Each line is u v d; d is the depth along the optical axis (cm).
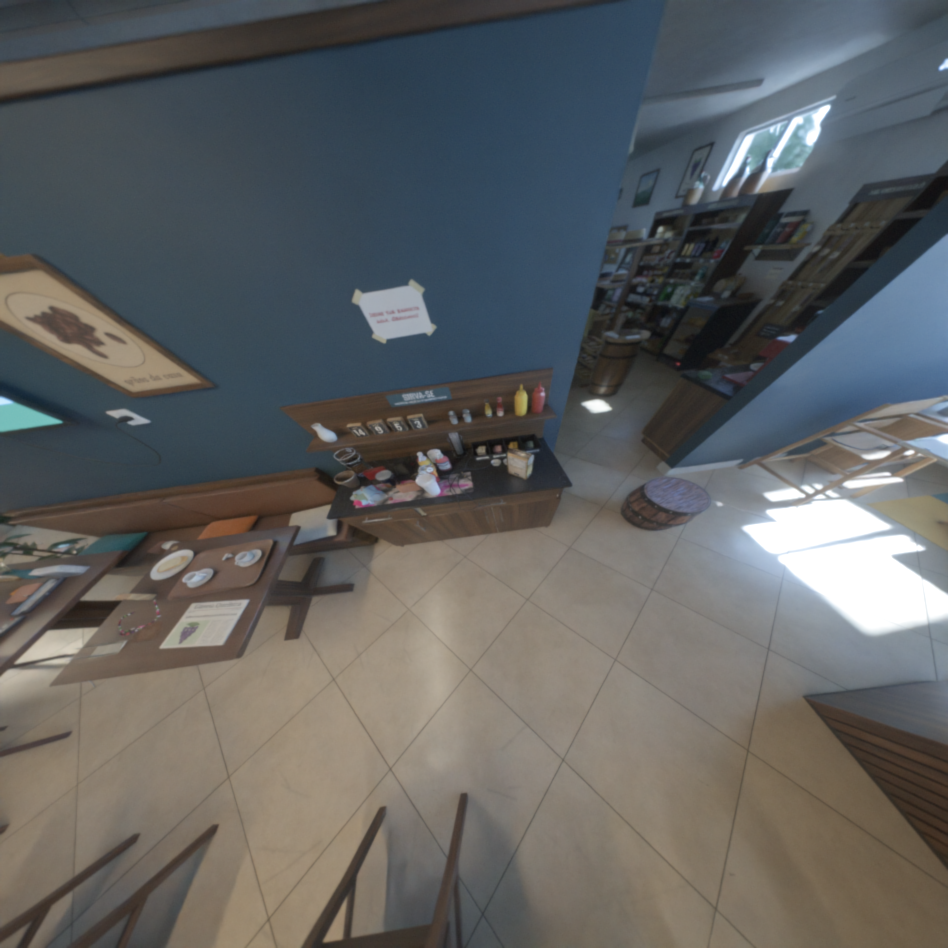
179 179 50.3
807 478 198.4
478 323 82.8
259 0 89.3
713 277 295.4
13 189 49.1
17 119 42.9
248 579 113.1
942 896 77.7
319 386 97.4
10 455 110.7
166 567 119.9
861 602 135.1
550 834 93.5
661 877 85.0
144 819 107.2
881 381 135.6
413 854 93.6
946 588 135.5
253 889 92.0
